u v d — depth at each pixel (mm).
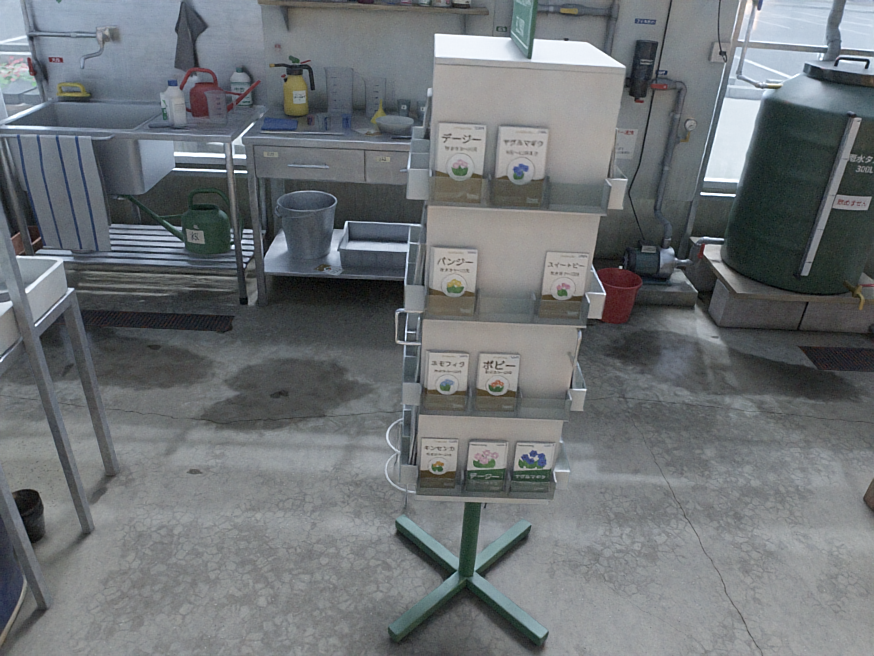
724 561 1925
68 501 2002
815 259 2926
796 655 1664
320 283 3358
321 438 2322
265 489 2094
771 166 2903
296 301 3181
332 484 2129
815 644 1694
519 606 1764
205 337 2861
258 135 2738
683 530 2025
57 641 1601
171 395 2492
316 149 2760
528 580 1839
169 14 3023
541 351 1276
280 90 3189
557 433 1376
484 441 1380
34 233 3513
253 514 2000
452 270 1177
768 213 2966
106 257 3101
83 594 1722
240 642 1631
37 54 3104
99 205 2779
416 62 3128
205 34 3067
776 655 1663
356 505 2055
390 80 3169
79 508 1851
